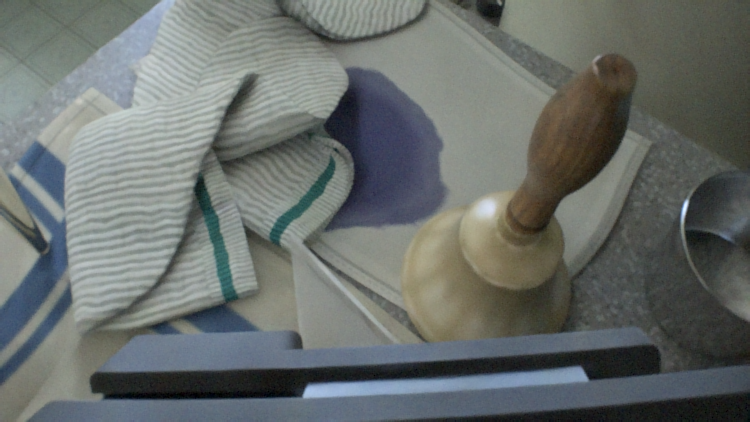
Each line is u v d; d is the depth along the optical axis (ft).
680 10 1.357
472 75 1.220
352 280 0.999
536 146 0.634
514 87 1.211
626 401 0.242
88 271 0.927
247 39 1.183
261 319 0.956
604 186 1.104
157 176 0.997
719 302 0.825
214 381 0.313
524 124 1.168
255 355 0.327
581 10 1.624
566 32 1.717
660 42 1.449
